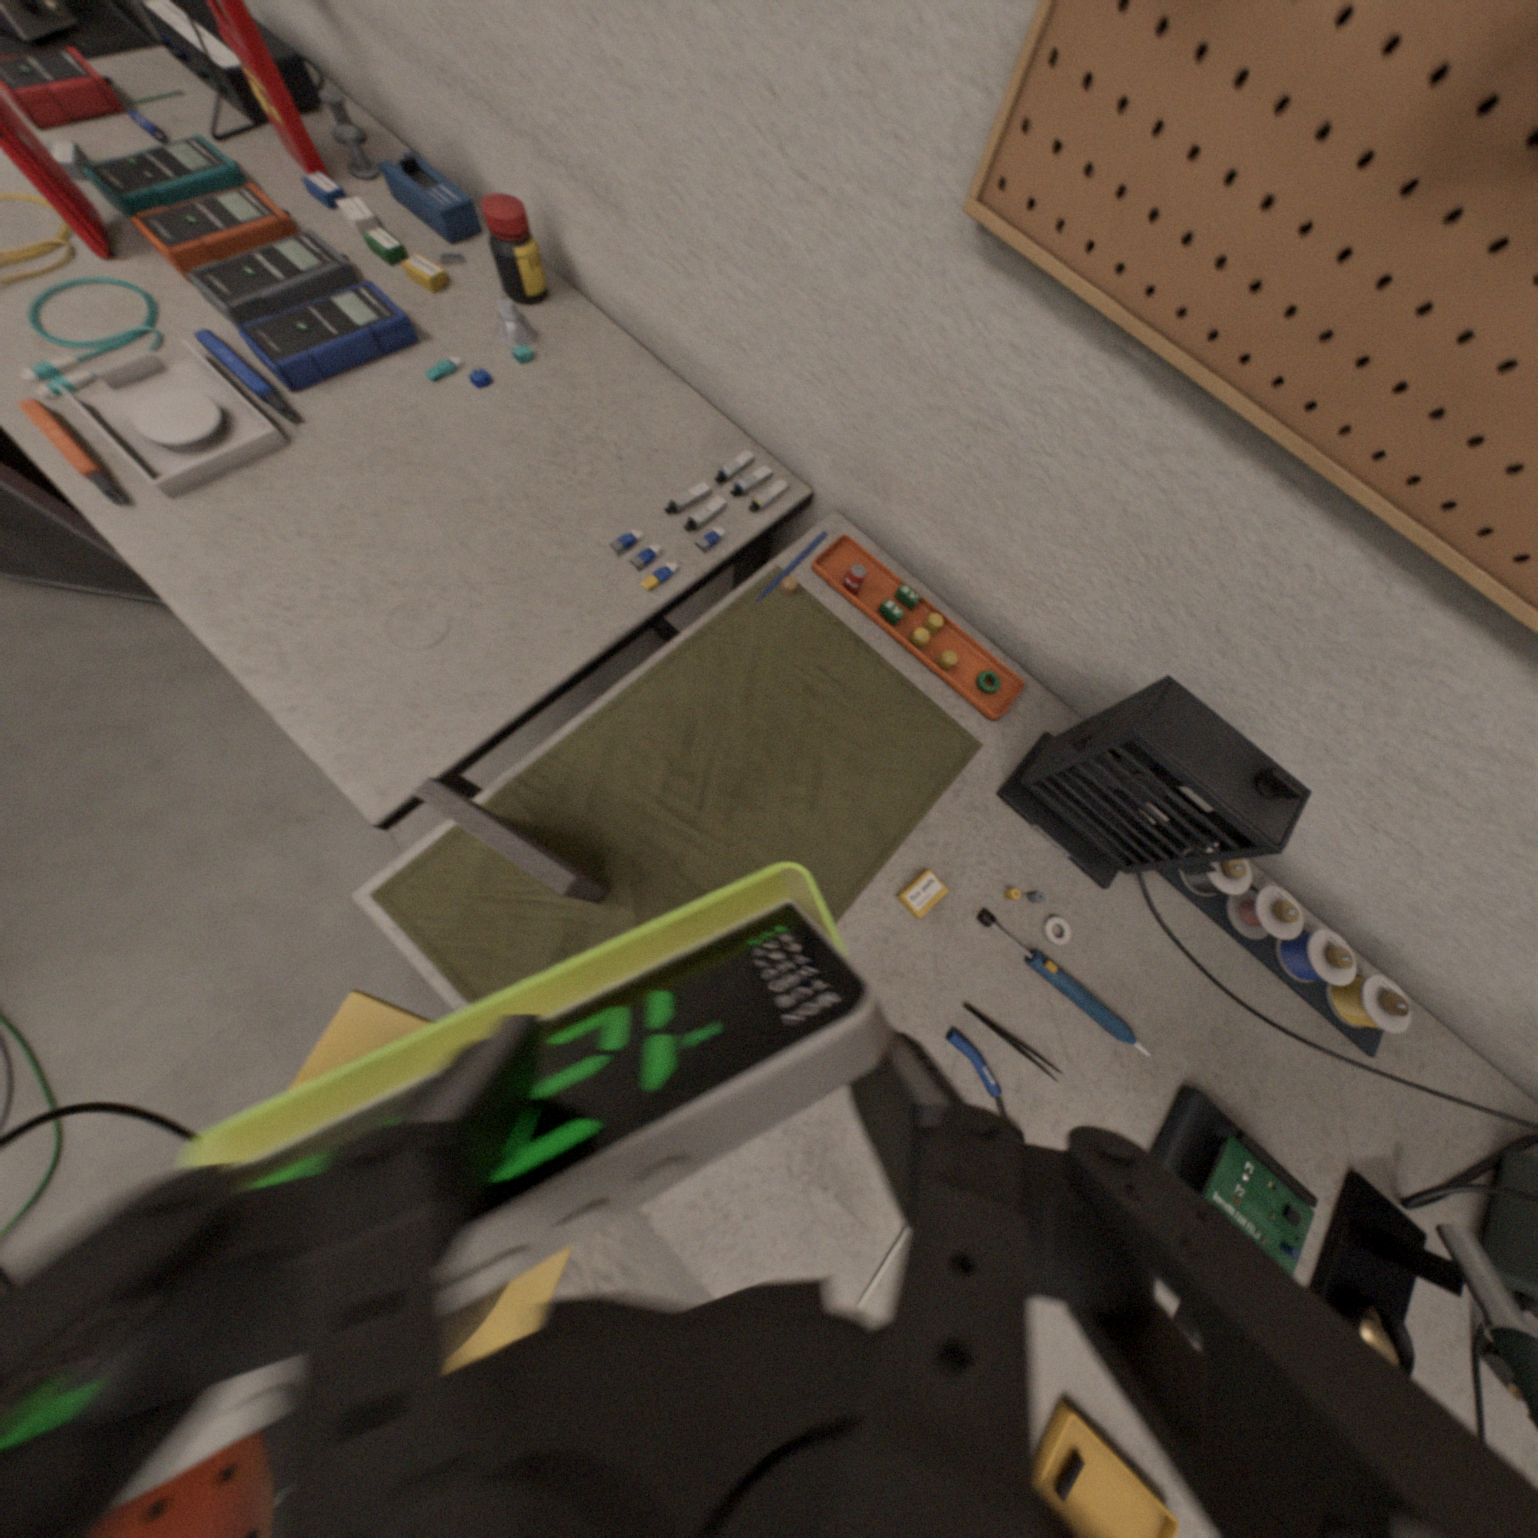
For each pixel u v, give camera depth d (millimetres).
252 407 546
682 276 572
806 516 699
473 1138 80
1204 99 261
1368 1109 513
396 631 514
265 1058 998
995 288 388
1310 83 240
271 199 667
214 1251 57
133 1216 56
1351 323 277
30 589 1200
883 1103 96
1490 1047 538
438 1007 1067
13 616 1176
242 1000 1021
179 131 680
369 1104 134
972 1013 479
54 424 510
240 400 565
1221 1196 419
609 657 561
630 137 504
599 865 473
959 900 516
